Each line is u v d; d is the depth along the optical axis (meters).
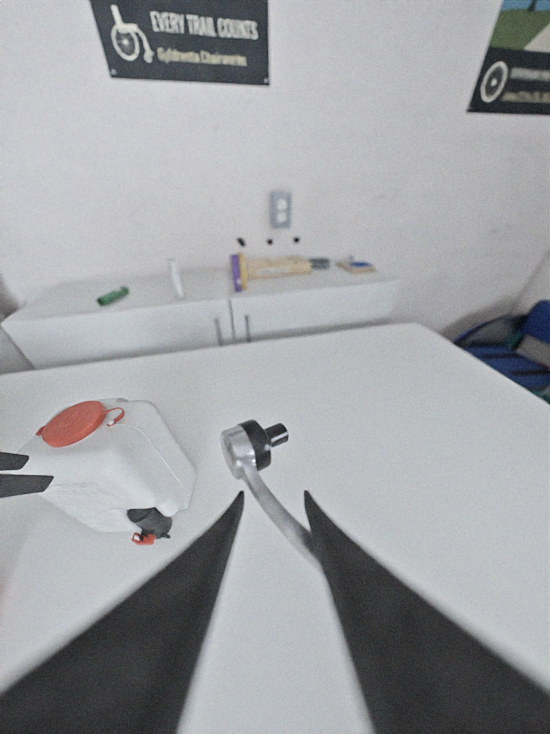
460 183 1.017
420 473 0.372
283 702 0.209
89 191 0.761
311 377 0.568
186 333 0.749
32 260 0.829
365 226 1.028
